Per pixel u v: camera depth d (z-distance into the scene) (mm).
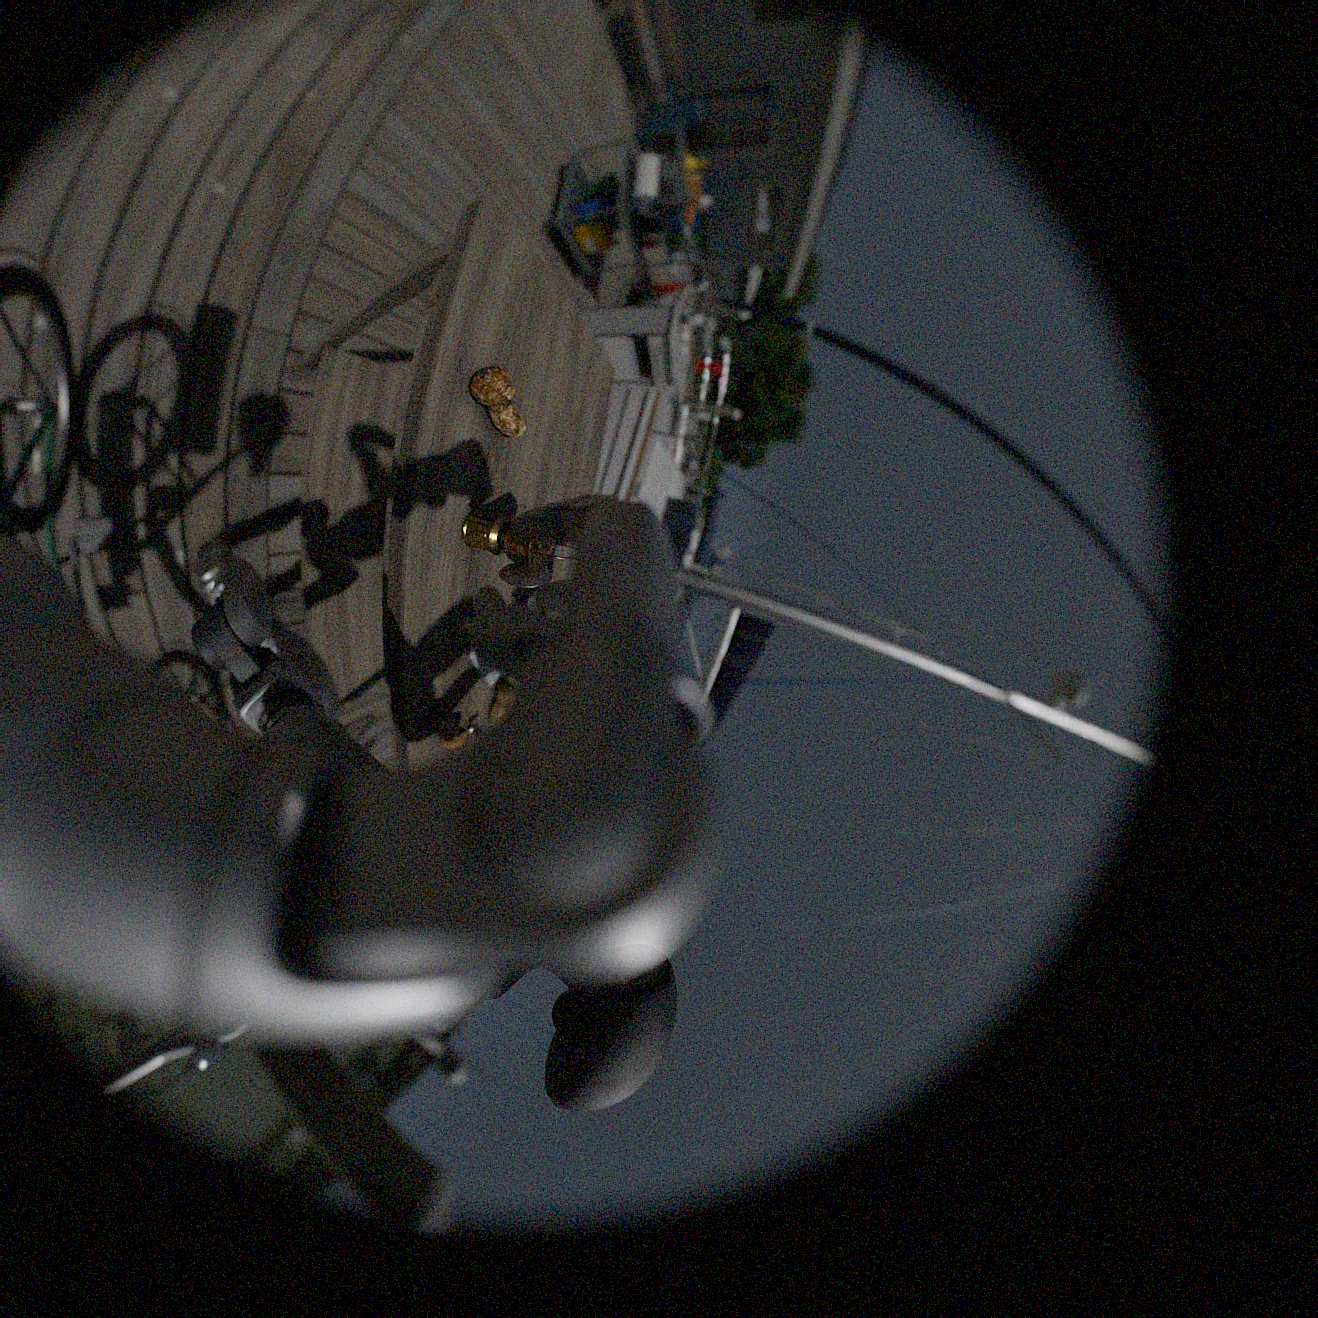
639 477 2439
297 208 331
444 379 291
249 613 298
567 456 608
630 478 2229
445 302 248
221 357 432
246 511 674
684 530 2067
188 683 576
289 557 854
